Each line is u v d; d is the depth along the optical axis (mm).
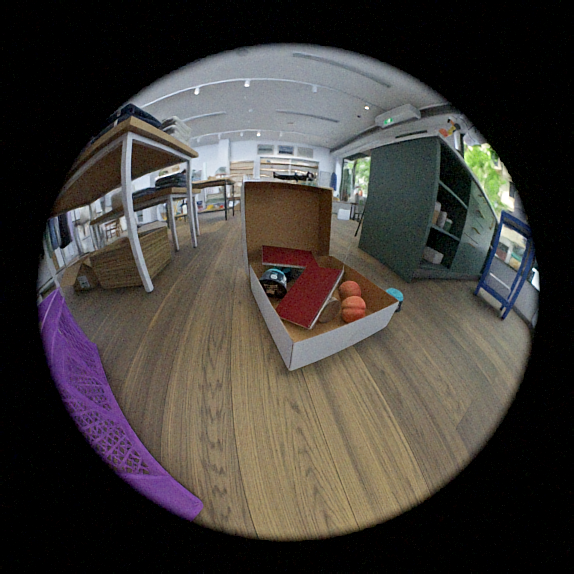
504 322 378
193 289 573
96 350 217
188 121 1884
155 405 192
